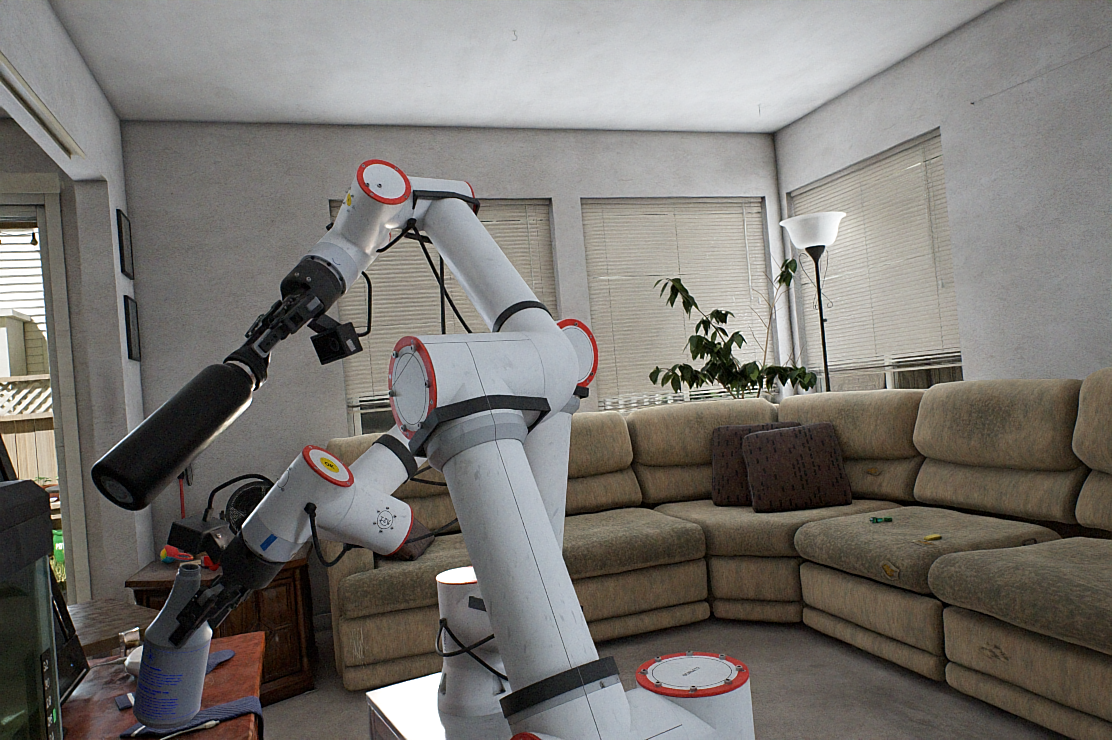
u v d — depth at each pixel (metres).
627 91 3.767
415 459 1.240
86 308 3.155
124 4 2.586
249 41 2.921
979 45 3.269
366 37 2.971
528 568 0.770
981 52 3.263
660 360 4.417
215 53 2.994
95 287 3.168
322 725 2.641
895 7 3.110
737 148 4.572
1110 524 2.500
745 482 3.619
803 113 4.333
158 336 3.586
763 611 3.192
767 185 4.626
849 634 2.832
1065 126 2.944
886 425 3.409
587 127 4.250
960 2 3.116
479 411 0.823
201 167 3.670
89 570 3.459
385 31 2.936
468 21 2.914
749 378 4.203
